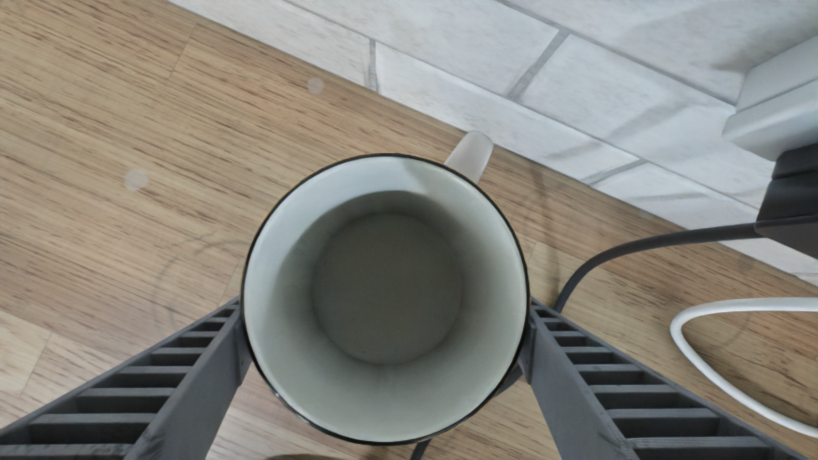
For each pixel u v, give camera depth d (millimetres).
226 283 311
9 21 317
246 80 324
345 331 234
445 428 134
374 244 240
